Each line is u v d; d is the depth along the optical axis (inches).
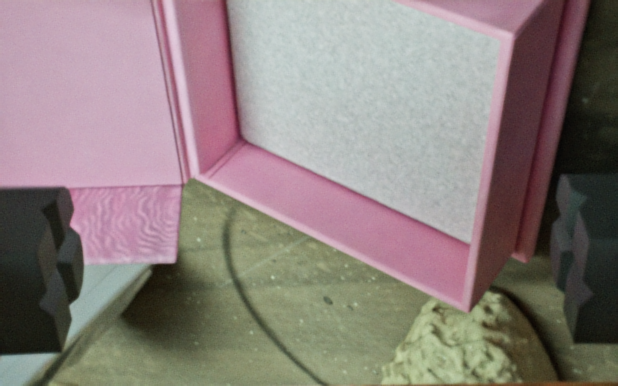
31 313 5.05
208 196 9.60
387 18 6.27
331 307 9.58
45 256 4.96
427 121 6.65
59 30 6.71
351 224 7.39
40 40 6.77
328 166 7.61
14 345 5.18
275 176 7.76
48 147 7.51
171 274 11.17
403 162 7.06
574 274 5.14
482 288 6.88
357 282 9.03
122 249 7.43
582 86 6.14
